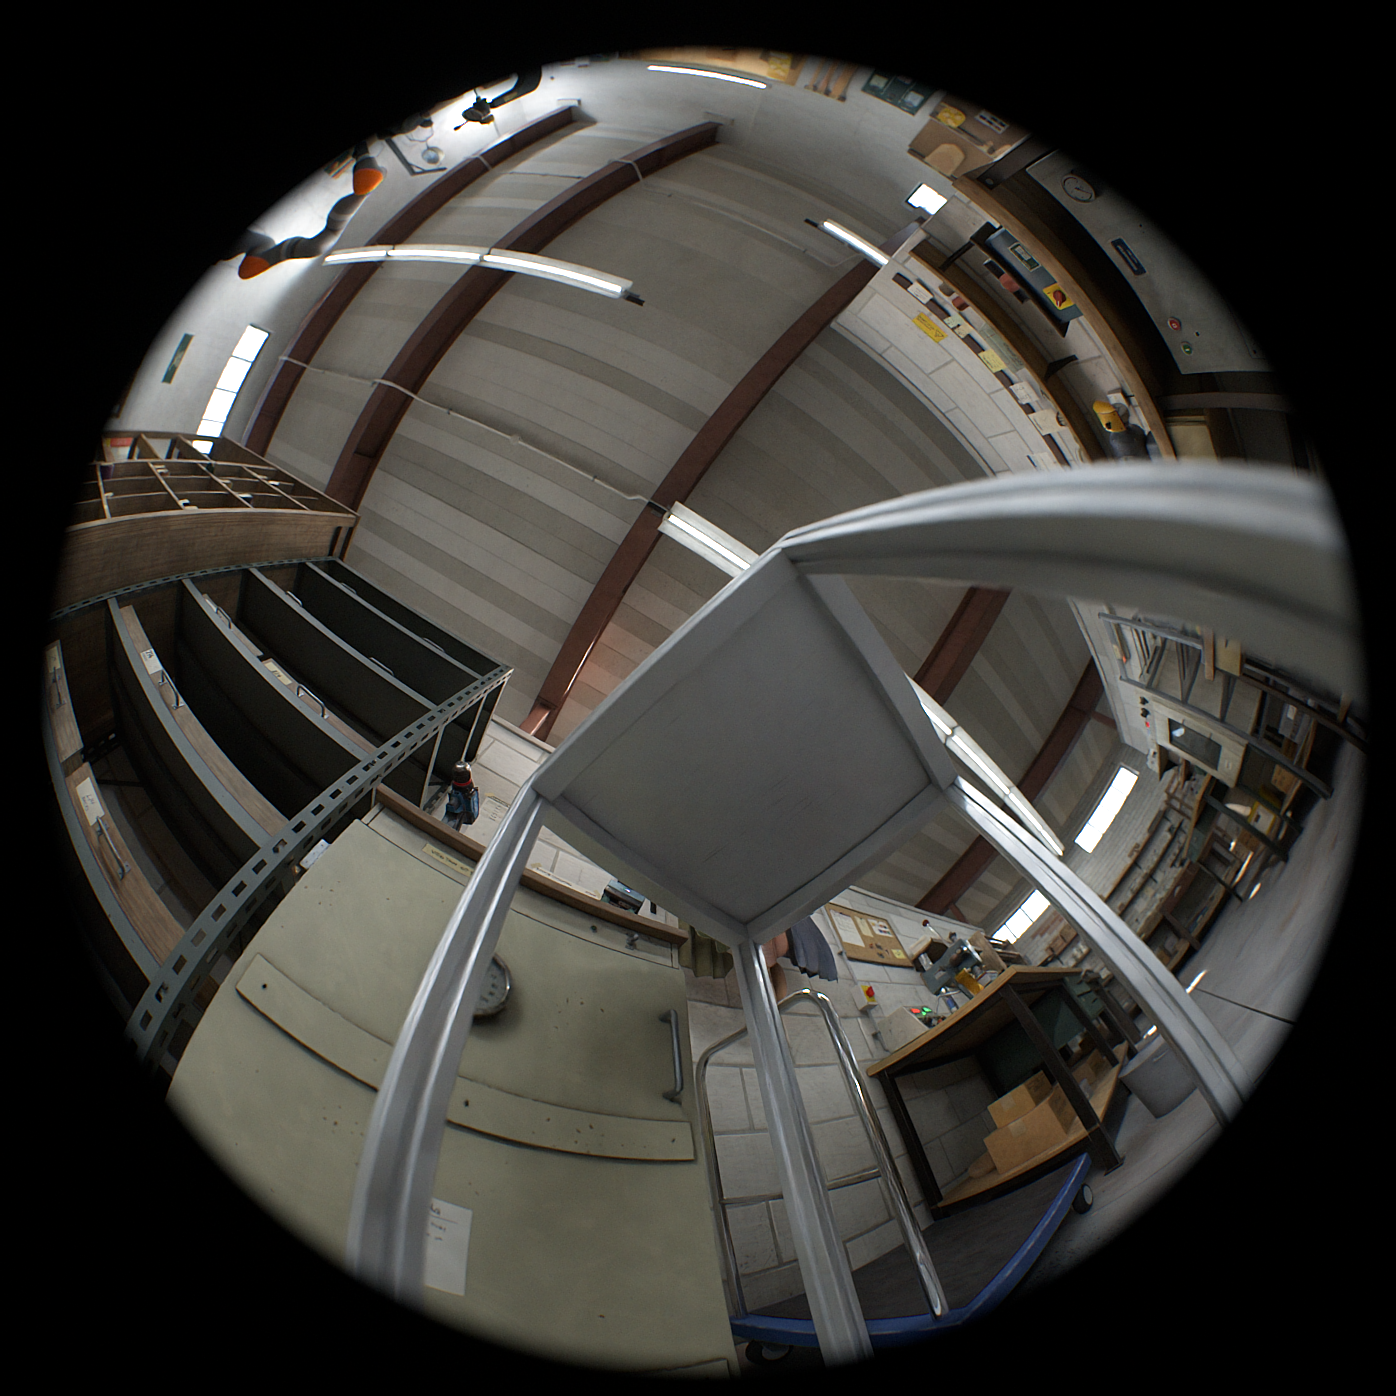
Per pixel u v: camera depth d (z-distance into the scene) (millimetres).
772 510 2222
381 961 276
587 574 2248
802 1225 139
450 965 202
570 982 430
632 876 516
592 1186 171
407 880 395
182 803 209
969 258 390
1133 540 54
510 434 1838
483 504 1985
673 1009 445
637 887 524
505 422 1799
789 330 1506
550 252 1226
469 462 1859
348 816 557
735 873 582
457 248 812
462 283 1044
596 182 759
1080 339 377
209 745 253
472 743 1311
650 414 1918
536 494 2018
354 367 1271
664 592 2343
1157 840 2309
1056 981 973
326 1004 180
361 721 778
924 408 1981
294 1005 144
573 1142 214
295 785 513
